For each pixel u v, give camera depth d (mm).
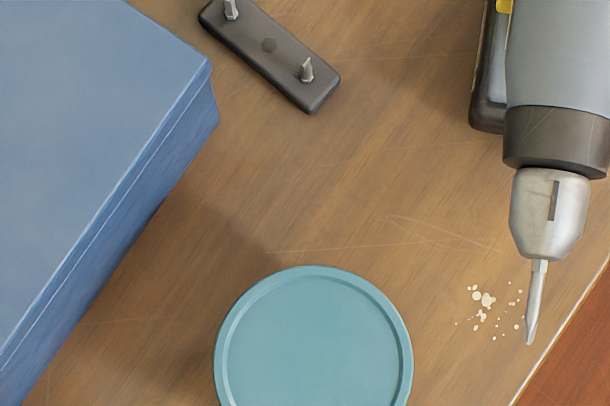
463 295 958
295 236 962
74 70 829
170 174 928
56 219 819
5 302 815
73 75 828
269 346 894
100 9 832
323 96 957
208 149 969
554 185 761
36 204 820
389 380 892
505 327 956
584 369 1710
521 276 959
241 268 960
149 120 825
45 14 832
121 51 830
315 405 890
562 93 760
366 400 890
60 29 831
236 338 894
